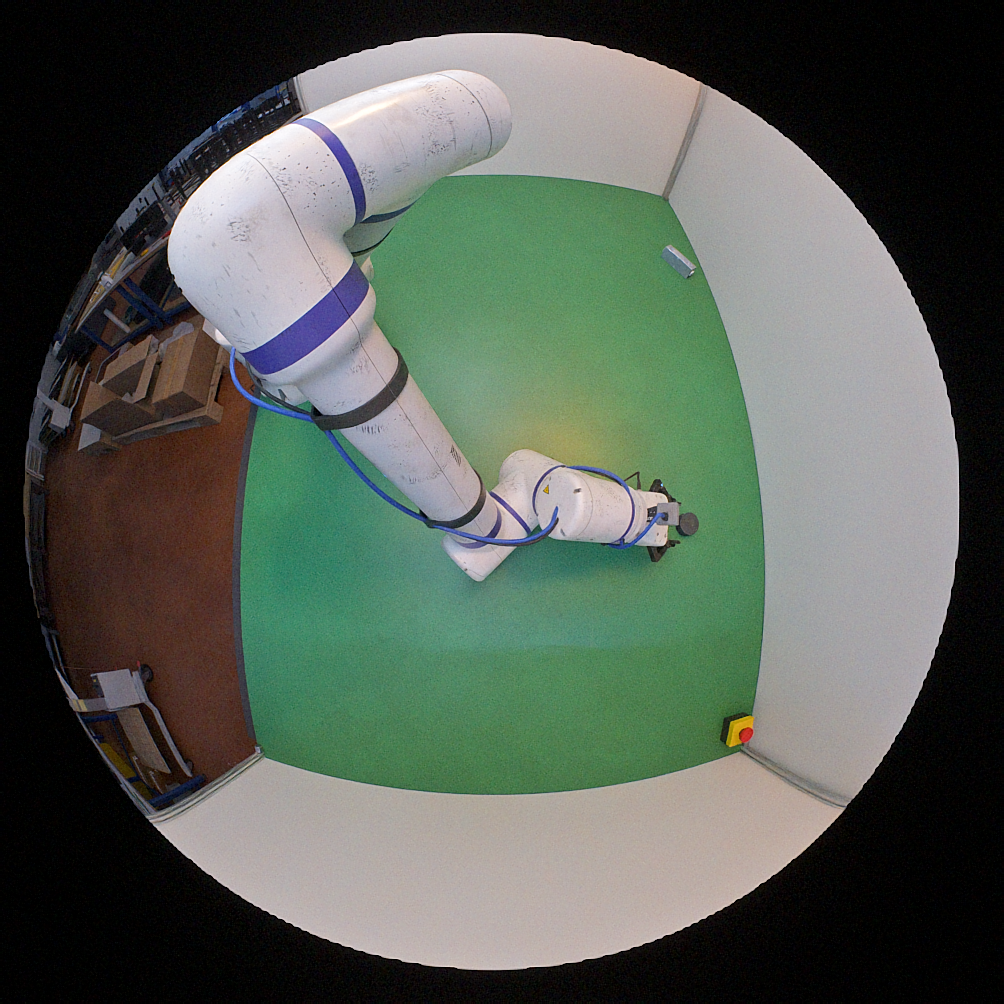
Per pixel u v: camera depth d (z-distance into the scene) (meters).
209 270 0.134
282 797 0.516
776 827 0.277
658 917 0.167
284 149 0.105
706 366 0.833
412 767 0.677
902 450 0.295
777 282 0.570
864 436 0.404
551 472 0.577
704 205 0.753
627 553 0.756
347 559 0.757
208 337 1.470
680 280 0.885
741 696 0.691
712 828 0.389
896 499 0.320
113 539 1.551
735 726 0.628
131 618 1.464
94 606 1.458
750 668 0.703
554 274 0.879
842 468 0.477
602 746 0.683
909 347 0.203
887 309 0.234
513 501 0.602
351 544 0.763
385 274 0.885
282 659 0.718
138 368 1.337
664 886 0.261
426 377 0.825
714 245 0.788
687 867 0.294
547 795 0.651
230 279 0.146
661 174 0.858
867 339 0.335
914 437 0.254
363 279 0.225
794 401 0.614
